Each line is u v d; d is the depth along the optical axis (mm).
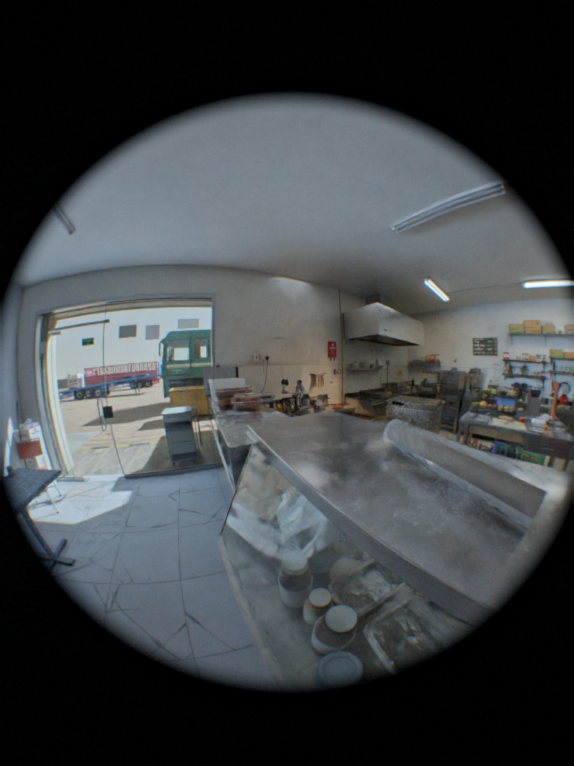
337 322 3307
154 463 2452
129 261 1503
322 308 3117
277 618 250
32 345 973
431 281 2276
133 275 1665
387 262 2071
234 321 2444
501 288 1719
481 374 2903
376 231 1460
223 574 907
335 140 485
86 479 1572
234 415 1030
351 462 307
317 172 794
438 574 80
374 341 3854
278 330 2774
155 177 577
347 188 933
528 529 64
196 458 2602
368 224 1369
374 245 1729
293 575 274
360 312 2914
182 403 5046
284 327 2815
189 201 948
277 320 2747
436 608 179
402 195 872
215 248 1765
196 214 1134
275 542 527
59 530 638
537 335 1545
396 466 274
